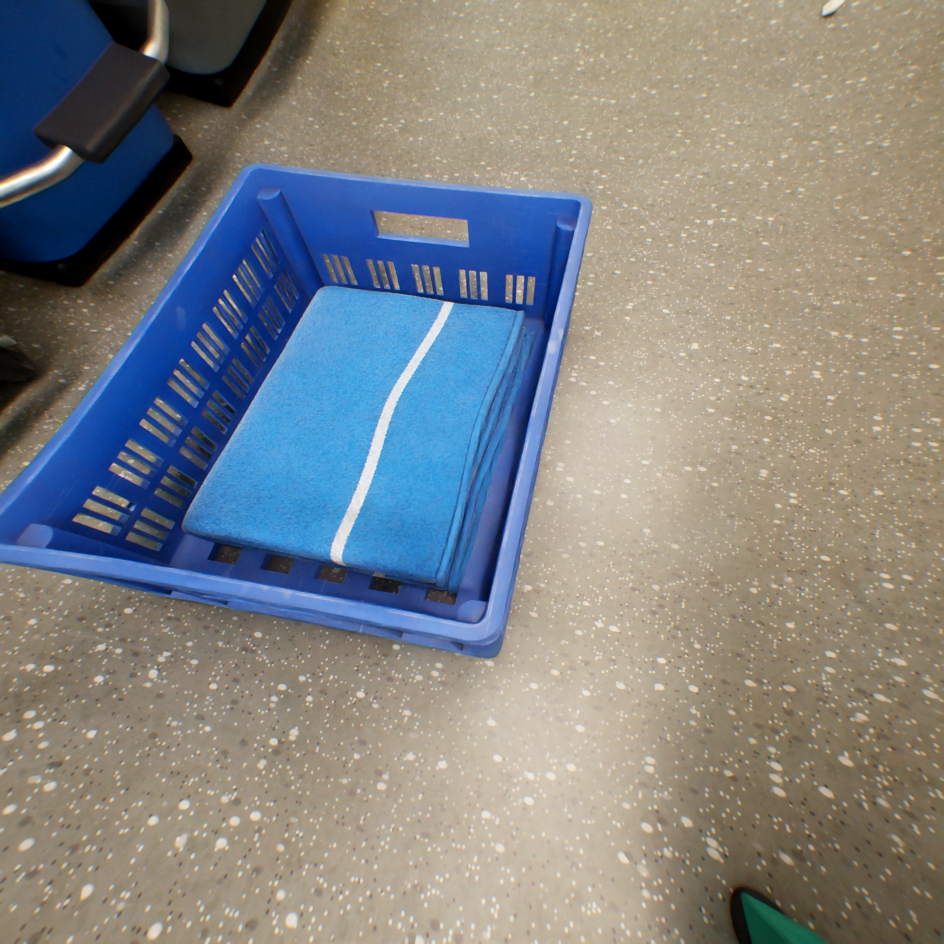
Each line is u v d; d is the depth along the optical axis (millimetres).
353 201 488
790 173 689
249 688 430
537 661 428
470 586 447
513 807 385
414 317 514
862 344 561
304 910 372
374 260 552
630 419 532
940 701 411
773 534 469
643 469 505
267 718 419
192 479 477
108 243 671
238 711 423
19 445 551
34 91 592
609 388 552
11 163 576
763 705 409
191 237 692
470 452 440
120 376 380
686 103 767
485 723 410
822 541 465
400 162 748
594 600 449
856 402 529
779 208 663
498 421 483
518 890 369
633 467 506
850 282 601
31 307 640
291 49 871
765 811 383
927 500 479
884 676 417
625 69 811
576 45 844
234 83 812
